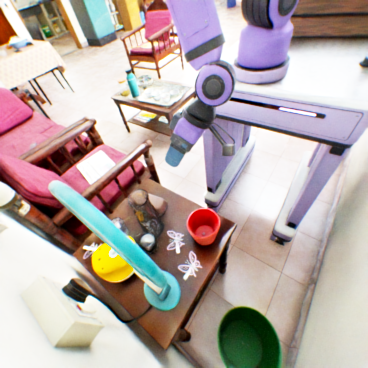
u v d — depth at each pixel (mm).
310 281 1057
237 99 693
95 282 825
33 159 1124
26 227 735
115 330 483
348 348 532
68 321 264
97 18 4481
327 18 758
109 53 4380
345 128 562
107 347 365
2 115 1689
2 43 3744
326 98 545
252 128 1980
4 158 909
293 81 625
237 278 1144
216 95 360
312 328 806
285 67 621
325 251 1071
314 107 570
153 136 2142
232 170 1408
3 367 171
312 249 1181
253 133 1930
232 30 4101
